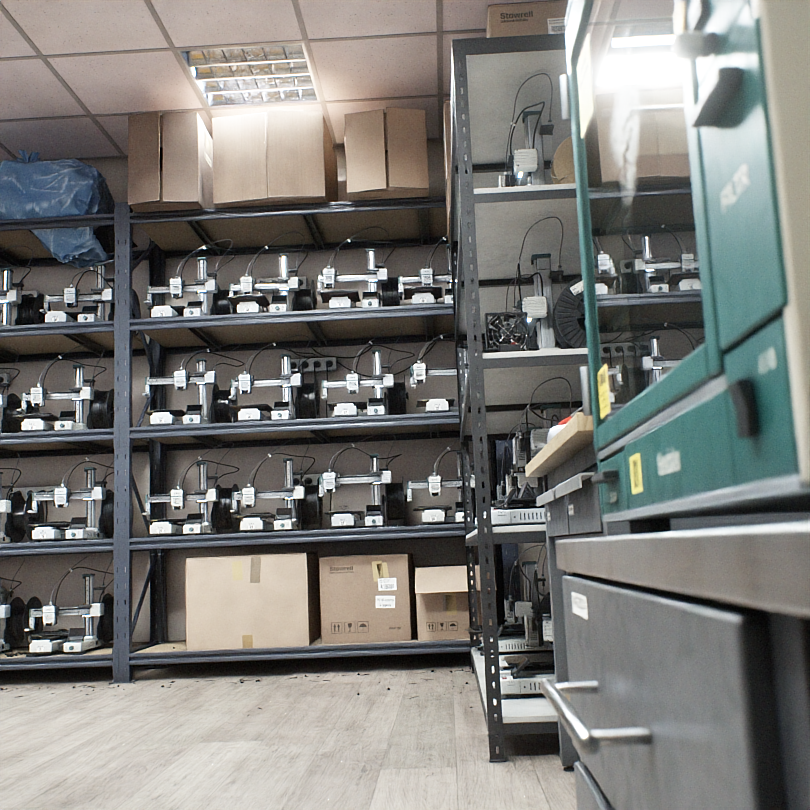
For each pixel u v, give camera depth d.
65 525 4.631
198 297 4.886
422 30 4.258
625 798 0.658
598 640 0.744
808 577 0.304
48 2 3.925
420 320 4.838
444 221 4.989
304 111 4.673
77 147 5.304
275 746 2.780
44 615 4.596
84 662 4.413
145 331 4.820
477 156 3.544
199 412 4.665
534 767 2.379
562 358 2.604
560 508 2.104
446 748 2.650
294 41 4.298
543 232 3.041
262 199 4.642
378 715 3.228
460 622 4.472
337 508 5.120
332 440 5.125
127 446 4.550
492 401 3.393
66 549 4.489
